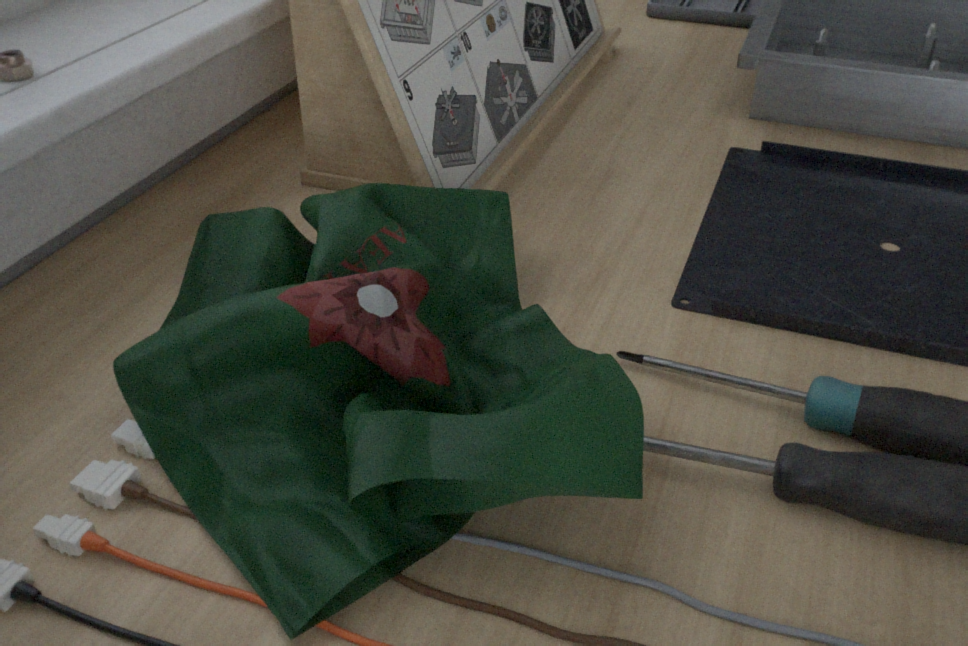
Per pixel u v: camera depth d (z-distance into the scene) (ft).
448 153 2.110
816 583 1.297
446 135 2.112
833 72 2.505
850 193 2.260
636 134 2.558
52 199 1.941
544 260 2.007
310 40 2.080
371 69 1.900
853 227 2.121
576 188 2.288
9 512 1.398
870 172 2.356
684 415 1.590
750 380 1.601
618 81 2.890
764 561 1.329
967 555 1.340
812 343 1.763
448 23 2.183
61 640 1.214
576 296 1.891
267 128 2.578
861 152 2.470
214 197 2.238
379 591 1.282
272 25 2.390
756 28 2.697
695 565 1.322
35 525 1.344
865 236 2.087
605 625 1.238
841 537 1.367
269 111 2.678
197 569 1.311
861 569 1.318
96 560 1.324
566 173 2.356
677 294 1.888
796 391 1.570
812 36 3.137
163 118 2.219
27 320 1.811
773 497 1.432
